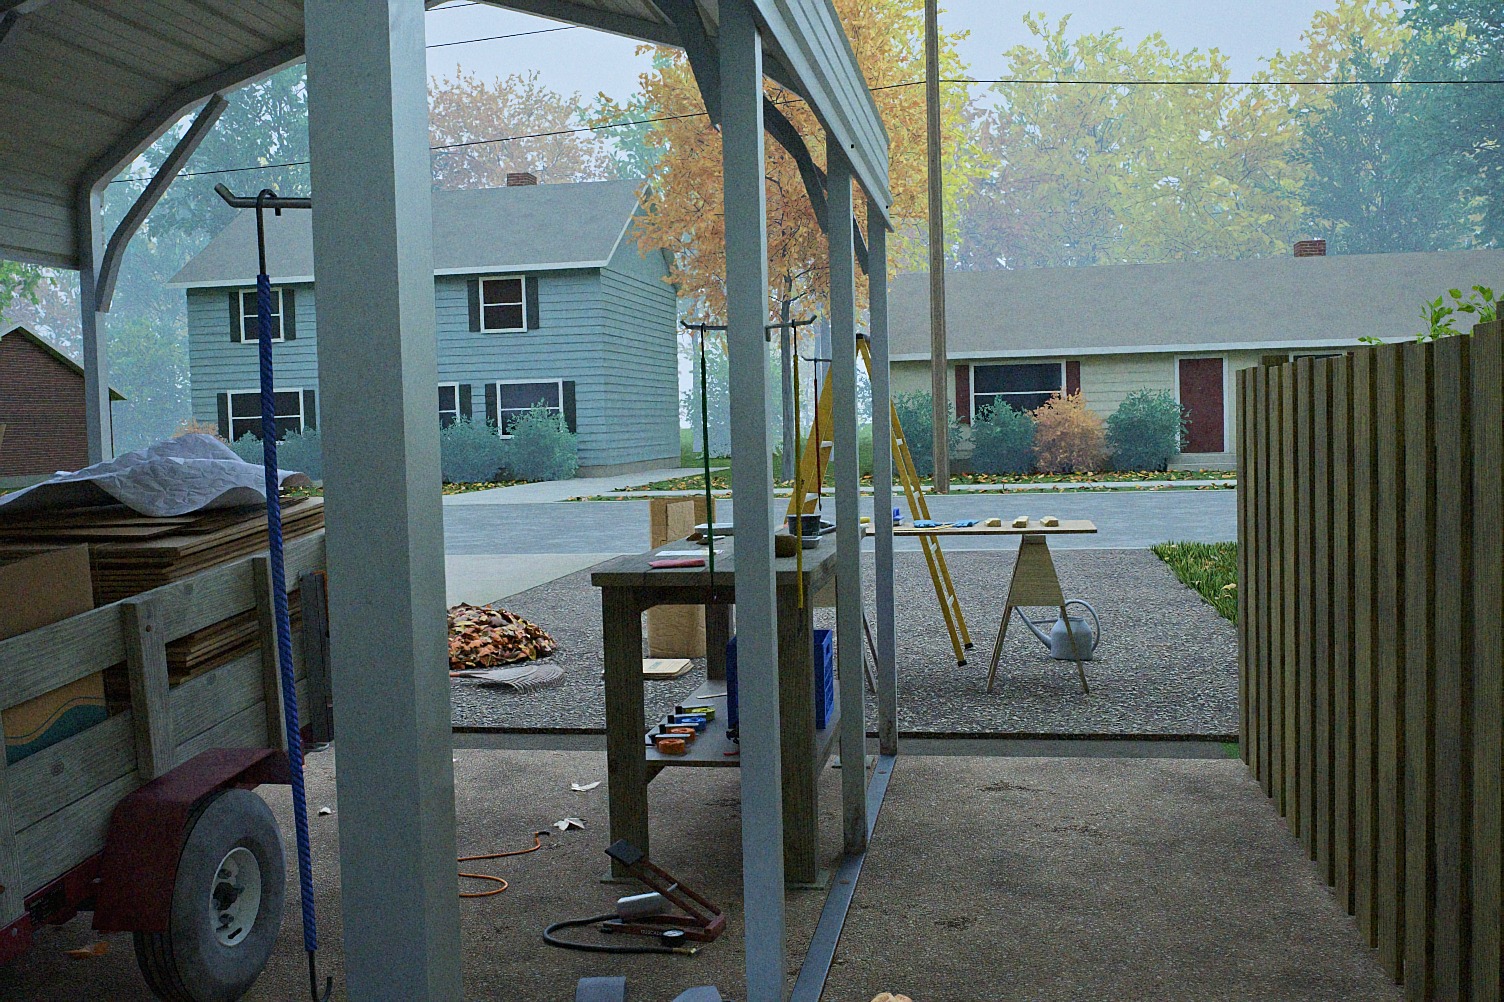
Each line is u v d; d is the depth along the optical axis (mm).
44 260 5496
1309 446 3696
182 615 3185
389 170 981
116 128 5539
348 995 1022
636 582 3781
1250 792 4590
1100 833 4194
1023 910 3561
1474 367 2373
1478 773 2387
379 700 1005
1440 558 2582
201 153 46770
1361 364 3131
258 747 3498
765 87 26137
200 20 5050
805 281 42598
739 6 2456
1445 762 2570
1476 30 39842
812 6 3204
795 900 3687
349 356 994
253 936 3167
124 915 2816
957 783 4819
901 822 4373
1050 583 6288
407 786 1004
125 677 3321
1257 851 3974
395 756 1005
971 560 12270
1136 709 5943
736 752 3982
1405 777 3037
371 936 1016
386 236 984
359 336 992
